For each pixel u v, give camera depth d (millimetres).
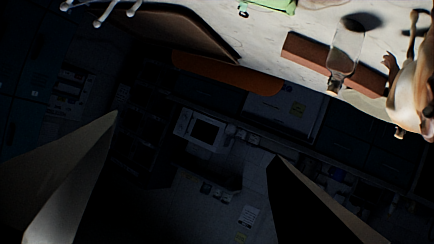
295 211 106
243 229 2466
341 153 1655
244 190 2500
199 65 969
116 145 2580
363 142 1607
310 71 609
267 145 2427
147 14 627
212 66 949
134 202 2927
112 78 2604
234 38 601
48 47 1417
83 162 66
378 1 233
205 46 765
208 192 2471
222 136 2219
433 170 1881
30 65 1347
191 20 519
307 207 100
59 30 1436
